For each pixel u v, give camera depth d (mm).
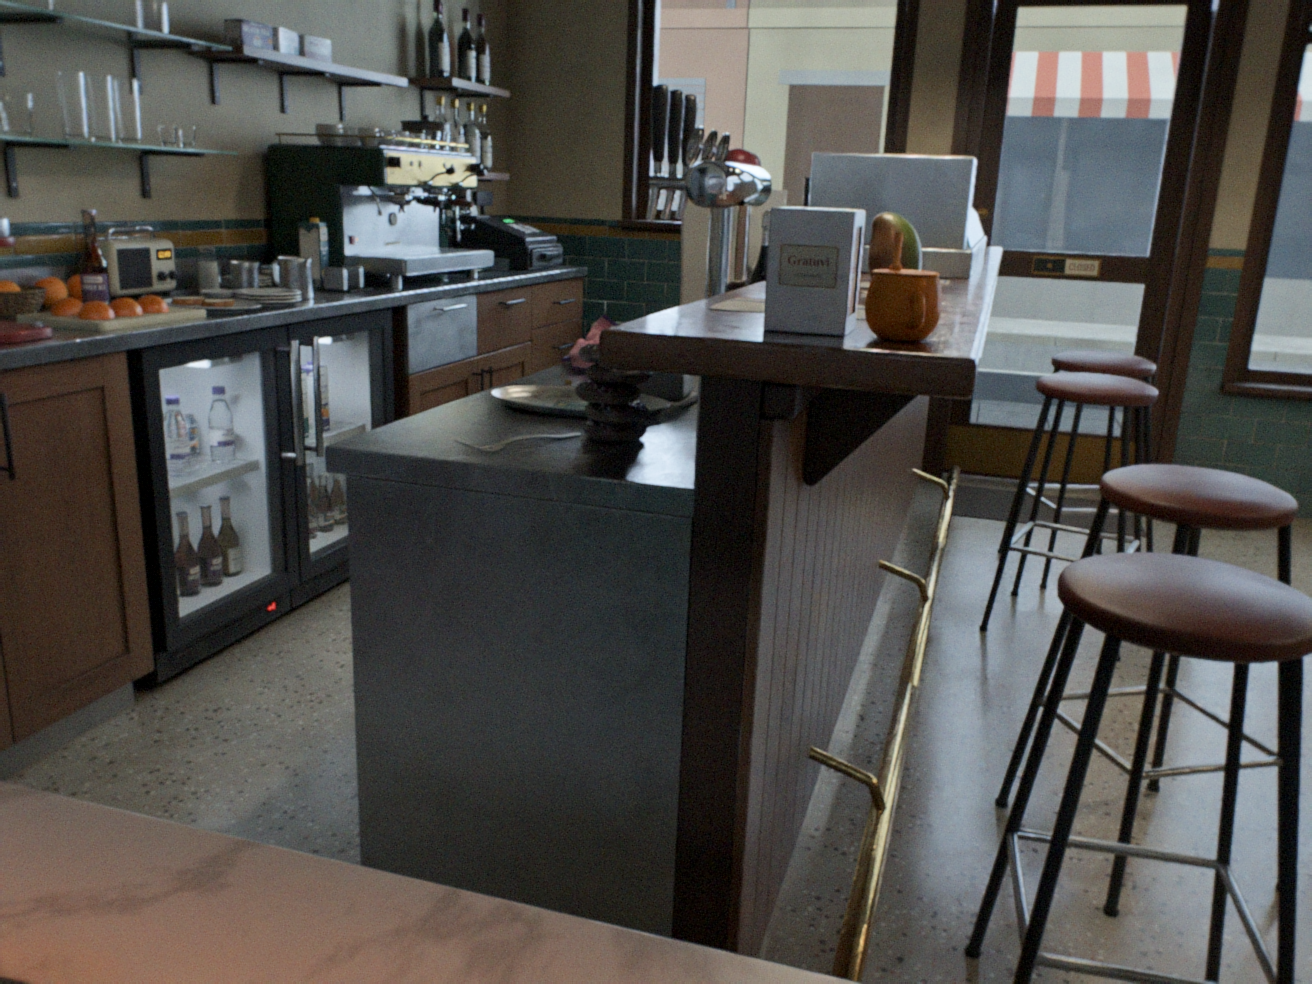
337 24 3952
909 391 1179
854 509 2197
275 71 3656
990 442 5143
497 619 1425
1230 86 4404
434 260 3738
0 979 350
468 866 1537
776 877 1718
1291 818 1384
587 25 5113
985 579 3799
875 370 1183
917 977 1833
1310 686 3034
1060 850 1454
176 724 2579
